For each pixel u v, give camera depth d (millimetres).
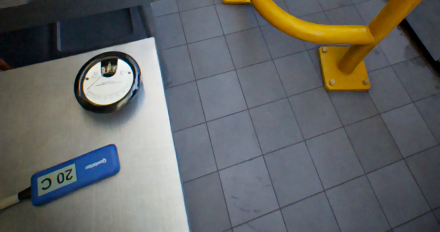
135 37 1342
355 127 1434
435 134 1450
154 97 545
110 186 465
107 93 497
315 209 1237
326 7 1809
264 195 1247
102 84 504
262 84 1509
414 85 1582
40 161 474
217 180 1262
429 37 1555
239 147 1339
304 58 1610
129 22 1379
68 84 544
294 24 1248
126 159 487
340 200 1262
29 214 437
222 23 1682
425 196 1300
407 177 1335
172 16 1678
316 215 1226
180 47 1579
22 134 493
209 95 1454
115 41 1302
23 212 438
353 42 1263
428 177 1342
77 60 569
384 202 1273
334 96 1509
